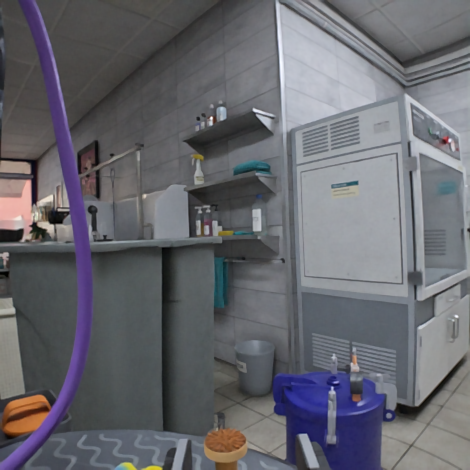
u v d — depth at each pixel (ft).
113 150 12.140
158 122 9.697
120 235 11.001
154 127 9.877
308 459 0.589
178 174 8.982
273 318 6.566
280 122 6.305
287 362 6.329
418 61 10.105
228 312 7.575
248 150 6.972
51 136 17.063
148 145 10.176
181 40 8.739
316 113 7.026
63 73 10.542
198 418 3.662
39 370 3.106
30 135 16.613
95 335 2.647
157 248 3.137
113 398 2.686
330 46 7.533
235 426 5.017
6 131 15.608
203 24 8.019
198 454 1.279
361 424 2.924
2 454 1.287
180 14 7.988
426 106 10.036
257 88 6.739
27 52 9.049
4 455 1.280
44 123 15.060
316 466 0.567
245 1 6.914
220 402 5.802
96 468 1.183
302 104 6.709
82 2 7.220
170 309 3.478
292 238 6.376
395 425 4.699
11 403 1.769
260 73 6.666
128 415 2.796
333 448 2.924
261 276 6.778
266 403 5.701
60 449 1.296
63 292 2.806
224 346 7.708
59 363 2.879
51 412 0.468
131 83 10.967
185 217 8.122
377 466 3.047
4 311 4.539
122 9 7.606
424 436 4.359
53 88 0.478
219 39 7.582
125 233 10.713
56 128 0.485
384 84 9.411
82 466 1.193
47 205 18.670
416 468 3.784
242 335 7.245
